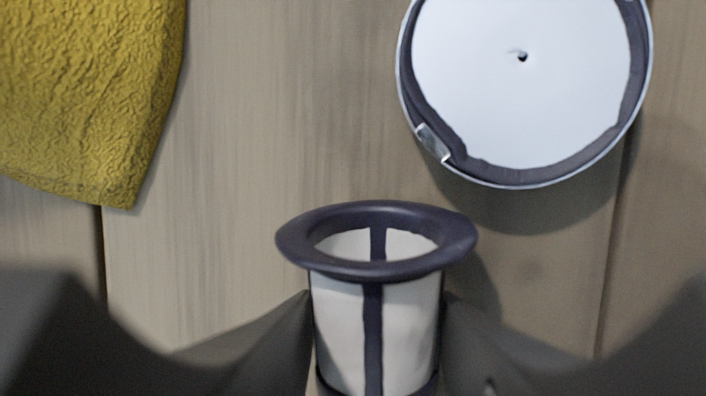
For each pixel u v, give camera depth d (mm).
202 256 161
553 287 162
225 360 78
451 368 128
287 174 155
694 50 147
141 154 152
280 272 162
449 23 131
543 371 68
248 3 145
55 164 147
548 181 137
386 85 150
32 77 128
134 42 138
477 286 161
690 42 146
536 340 95
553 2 129
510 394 79
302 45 147
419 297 123
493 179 137
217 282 163
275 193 156
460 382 118
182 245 160
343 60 148
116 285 163
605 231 158
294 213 158
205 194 157
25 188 157
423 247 145
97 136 144
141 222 159
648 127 151
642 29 129
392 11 145
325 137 153
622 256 160
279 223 158
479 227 158
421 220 143
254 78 149
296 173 155
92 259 162
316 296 131
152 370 52
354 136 153
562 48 132
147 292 164
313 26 146
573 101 134
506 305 163
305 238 129
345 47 147
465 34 131
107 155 148
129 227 159
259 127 152
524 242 159
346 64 148
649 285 162
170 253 161
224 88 150
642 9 128
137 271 162
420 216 143
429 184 156
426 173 155
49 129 139
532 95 134
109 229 159
